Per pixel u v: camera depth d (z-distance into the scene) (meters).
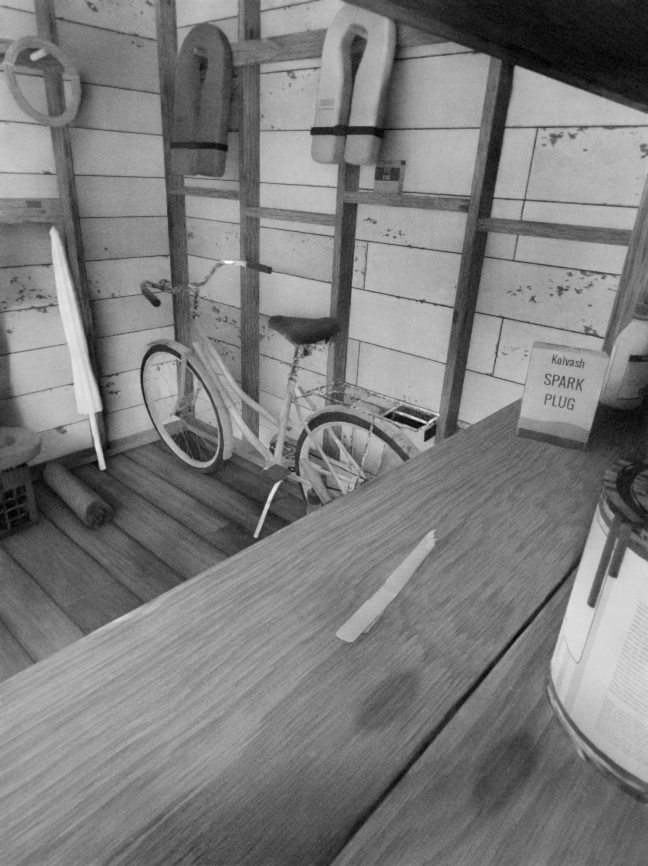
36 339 2.606
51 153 2.408
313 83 2.188
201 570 2.171
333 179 2.251
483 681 0.310
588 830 0.240
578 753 0.273
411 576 0.385
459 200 1.836
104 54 2.439
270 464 2.347
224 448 2.568
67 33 2.312
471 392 2.105
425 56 1.875
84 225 2.604
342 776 0.257
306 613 0.352
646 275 0.849
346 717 0.285
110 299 2.810
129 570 2.152
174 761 0.260
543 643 0.337
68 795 0.244
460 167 1.896
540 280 1.825
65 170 2.387
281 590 0.370
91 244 2.655
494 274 1.921
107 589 2.051
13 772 0.252
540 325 1.870
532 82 1.679
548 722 0.288
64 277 2.530
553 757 0.270
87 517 2.350
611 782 0.259
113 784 0.249
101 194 2.615
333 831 0.236
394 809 0.245
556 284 1.795
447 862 0.227
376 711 0.289
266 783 0.253
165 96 2.649
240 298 2.691
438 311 2.102
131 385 3.049
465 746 0.273
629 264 0.859
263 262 2.643
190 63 2.336
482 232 1.865
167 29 2.560
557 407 0.575
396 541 0.425
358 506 0.468
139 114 2.628
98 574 2.124
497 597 0.373
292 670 0.311
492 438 0.604
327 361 2.425
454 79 1.827
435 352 2.160
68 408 2.825
